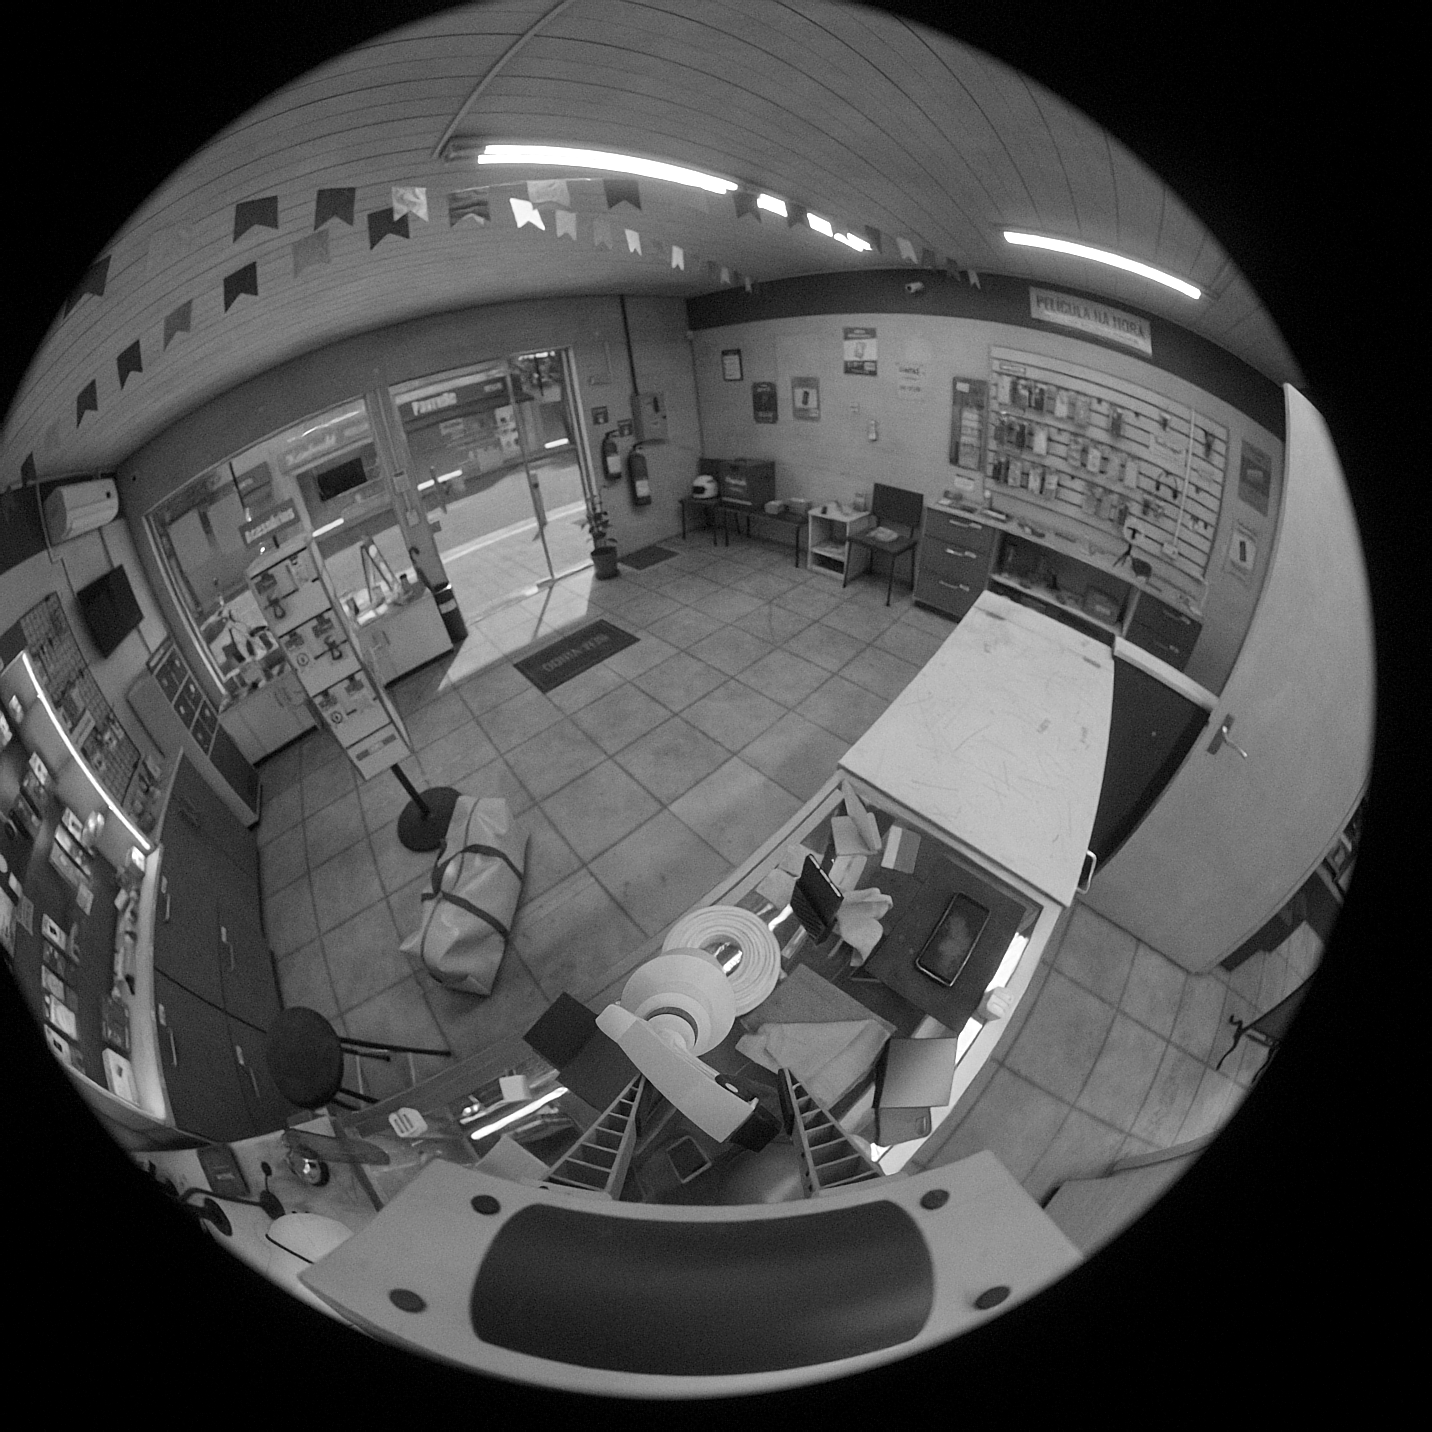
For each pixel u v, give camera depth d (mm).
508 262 1694
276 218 268
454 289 1879
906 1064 373
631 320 3259
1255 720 405
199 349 775
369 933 1509
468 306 2357
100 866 557
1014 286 1373
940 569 2746
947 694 973
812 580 3616
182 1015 484
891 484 3097
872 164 666
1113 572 1668
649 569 4144
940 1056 365
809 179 904
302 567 1101
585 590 3943
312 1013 690
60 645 566
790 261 2172
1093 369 1308
